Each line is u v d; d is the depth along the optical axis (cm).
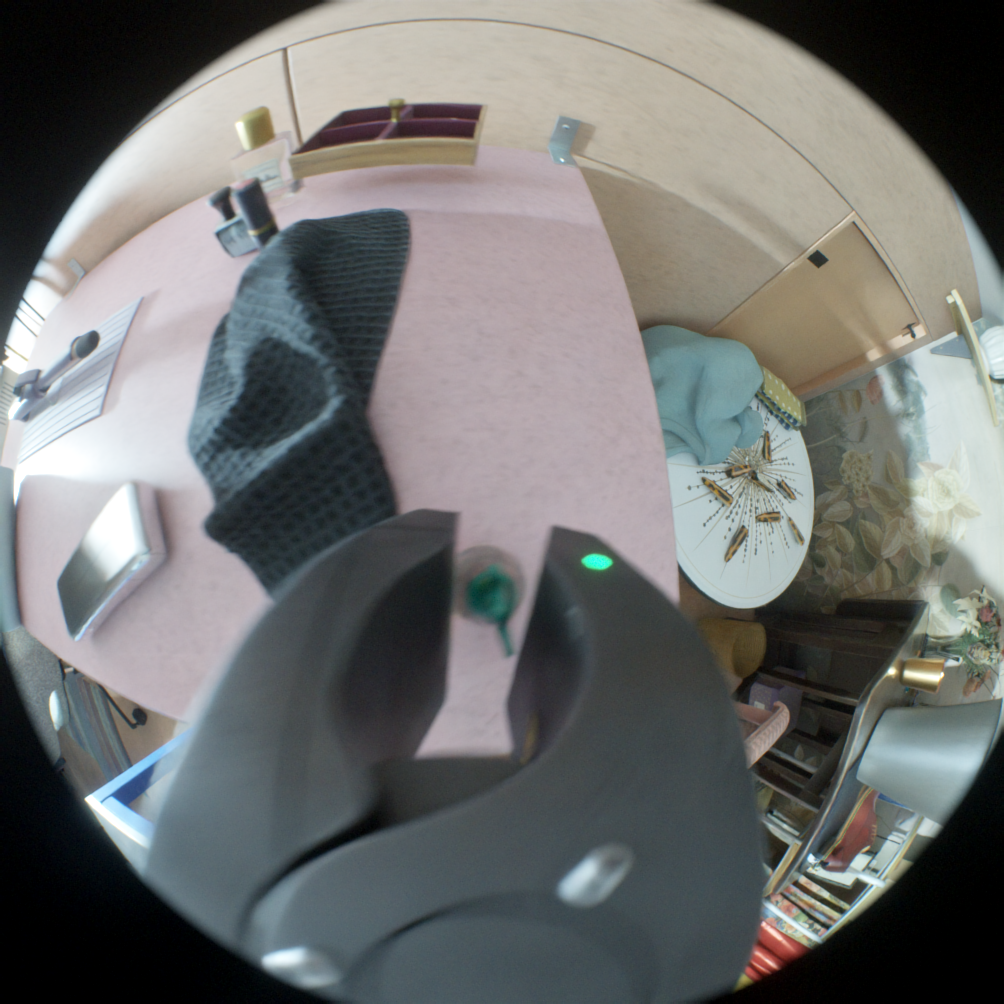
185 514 11.6
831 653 73.9
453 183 18.1
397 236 16.0
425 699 7.9
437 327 15.8
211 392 12.5
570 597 5.6
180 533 11.4
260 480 10.2
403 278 15.9
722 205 26.1
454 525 8.0
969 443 24.9
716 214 28.0
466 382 15.7
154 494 10.7
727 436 48.8
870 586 62.5
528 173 19.9
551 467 15.9
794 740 72.8
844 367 62.7
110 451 10.1
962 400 25.0
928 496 41.8
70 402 7.9
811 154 11.4
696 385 48.8
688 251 36.5
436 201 17.4
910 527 48.6
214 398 12.4
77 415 8.4
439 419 15.2
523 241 18.0
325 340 11.9
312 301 11.4
